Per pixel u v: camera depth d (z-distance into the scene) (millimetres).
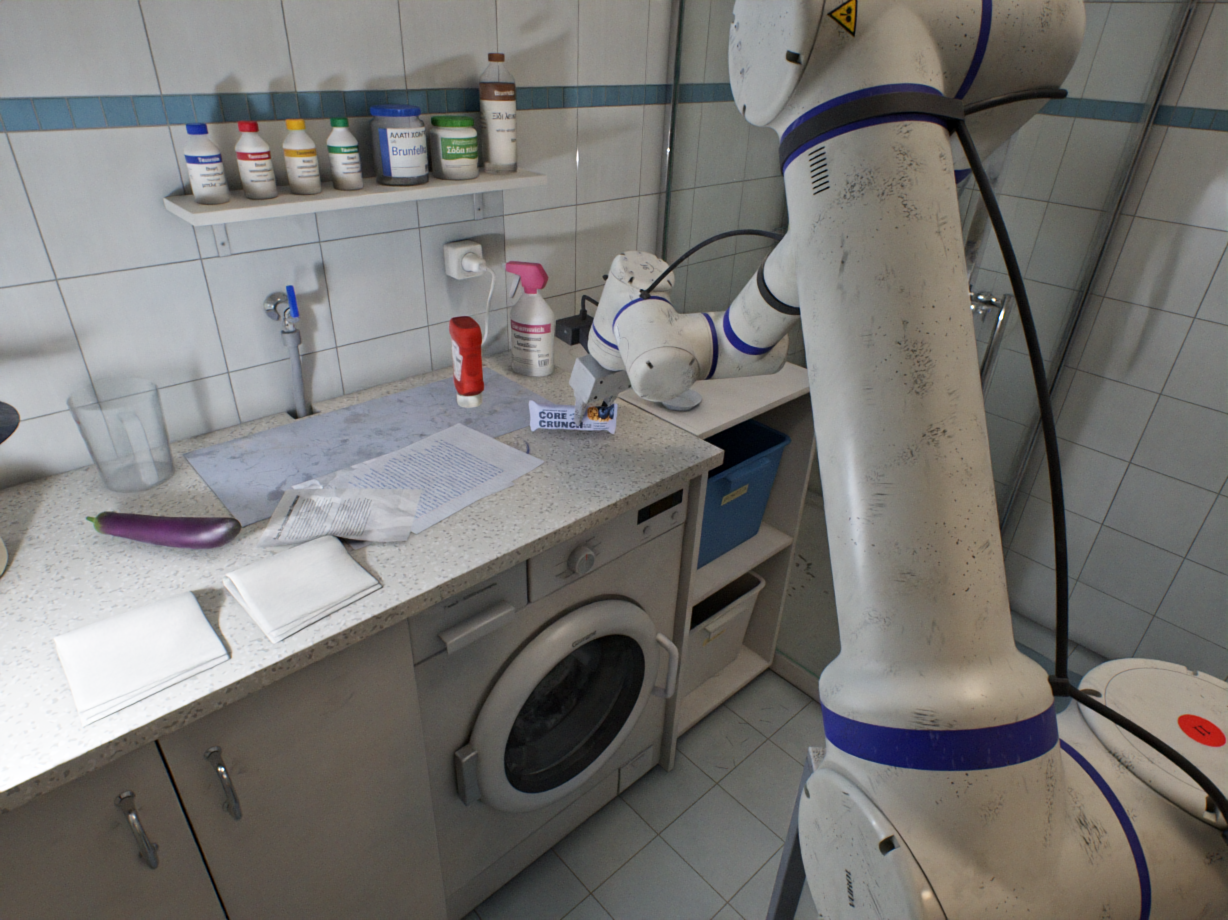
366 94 1291
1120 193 1780
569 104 1576
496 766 1266
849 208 508
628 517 1314
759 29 540
